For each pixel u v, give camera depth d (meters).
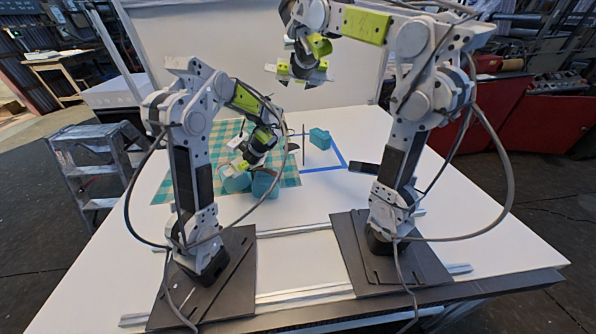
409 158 0.352
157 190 0.768
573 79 1.751
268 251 0.552
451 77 0.262
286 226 0.587
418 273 0.452
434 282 0.445
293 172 0.804
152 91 1.893
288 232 0.578
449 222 0.589
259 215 0.649
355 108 1.248
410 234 0.456
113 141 1.274
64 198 1.942
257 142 0.559
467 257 0.508
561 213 1.499
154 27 0.919
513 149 1.984
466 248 0.526
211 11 0.908
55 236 1.603
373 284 0.449
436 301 0.442
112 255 0.569
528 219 1.476
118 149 1.307
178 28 0.932
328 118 1.162
